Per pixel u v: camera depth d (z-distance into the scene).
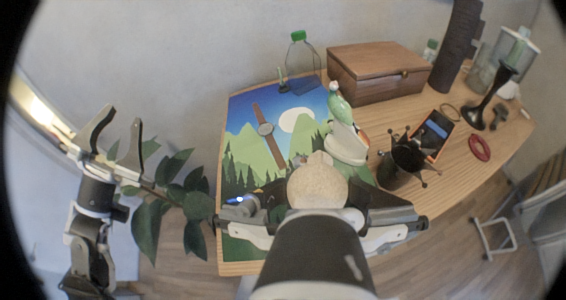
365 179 0.245
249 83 0.474
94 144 0.118
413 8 0.318
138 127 0.162
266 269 0.052
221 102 0.504
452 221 0.747
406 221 0.091
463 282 0.465
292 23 0.349
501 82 0.153
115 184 0.132
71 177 0.456
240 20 0.314
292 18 0.338
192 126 0.551
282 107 0.379
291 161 0.287
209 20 0.290
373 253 0.241
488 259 0.440
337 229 0.069
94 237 0.080
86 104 0.281
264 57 0.415
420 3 0.300
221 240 0.218
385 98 0.337
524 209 0.277
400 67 0.274
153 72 0.338
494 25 0.291
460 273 0.514
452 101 0.313
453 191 0.194
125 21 0.192
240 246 0.209
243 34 0.346
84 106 0.280
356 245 0.062
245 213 0.102
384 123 0.306
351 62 0.301
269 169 0.284
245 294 0.423
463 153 0.227
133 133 0.156
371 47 0.343
